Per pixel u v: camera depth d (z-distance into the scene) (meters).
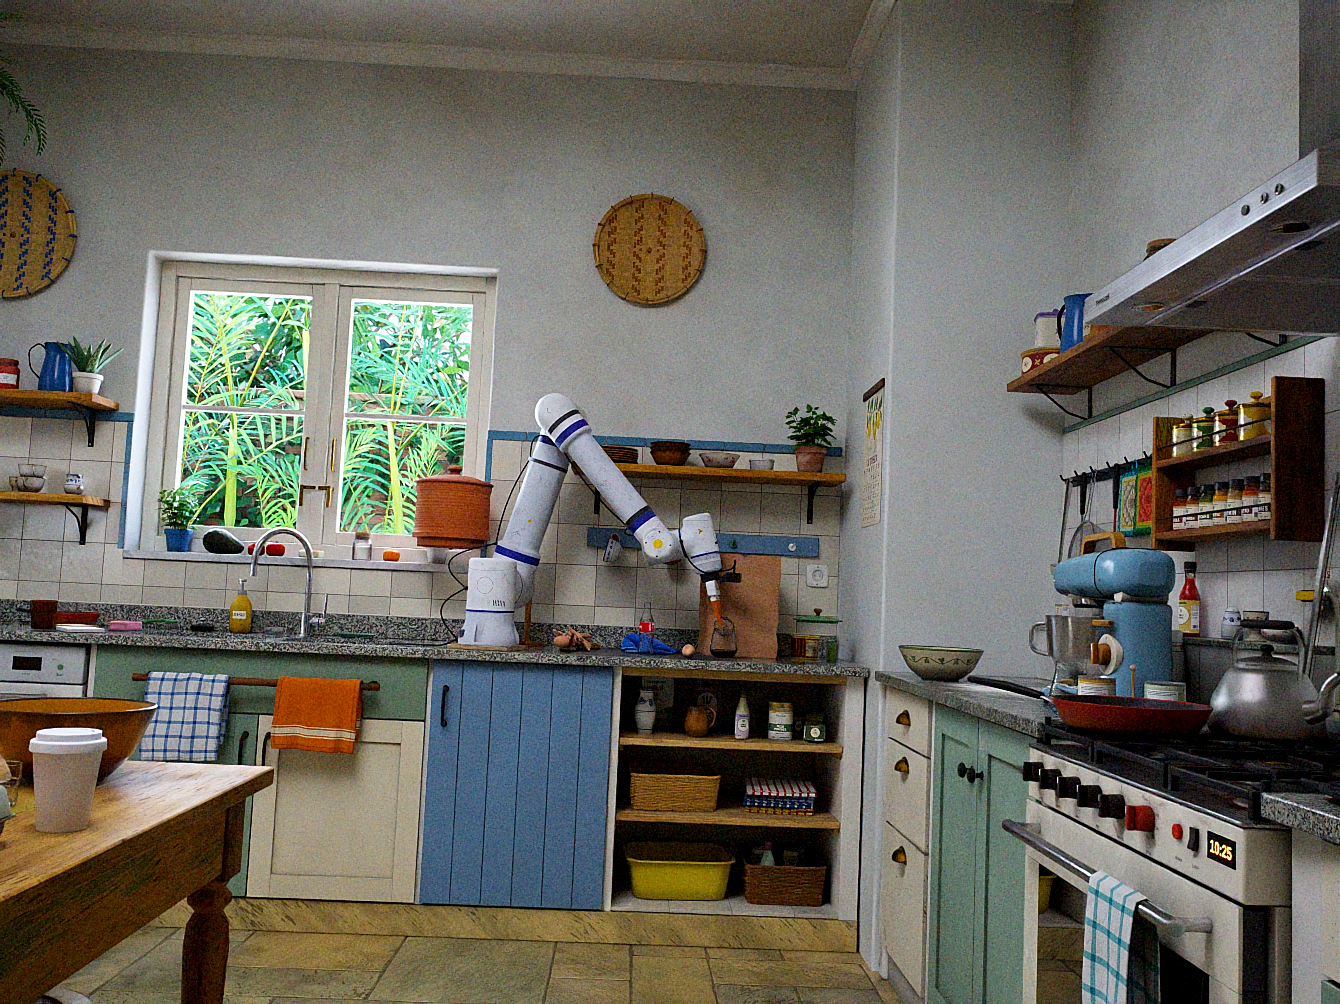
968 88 3.783
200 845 1.846
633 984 3.336
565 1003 3.158
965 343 3.717
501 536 4.355
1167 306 2.069
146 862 1.638
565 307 4.437
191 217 4.420
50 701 1.944
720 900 3.866
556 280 4.444
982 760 2.575
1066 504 3.536
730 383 4.434
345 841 3.707
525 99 4.495
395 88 4.483
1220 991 1.430
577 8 4.114
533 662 3.731
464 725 3.739
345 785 3.720
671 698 4.155
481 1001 3.145
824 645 4.347
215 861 1.918
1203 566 2.745
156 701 3.643
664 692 4.154
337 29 4.351
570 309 4.437
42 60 4.450
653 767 4.123
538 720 3.747
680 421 4.416
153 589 4.301
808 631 4.363
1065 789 1.912
